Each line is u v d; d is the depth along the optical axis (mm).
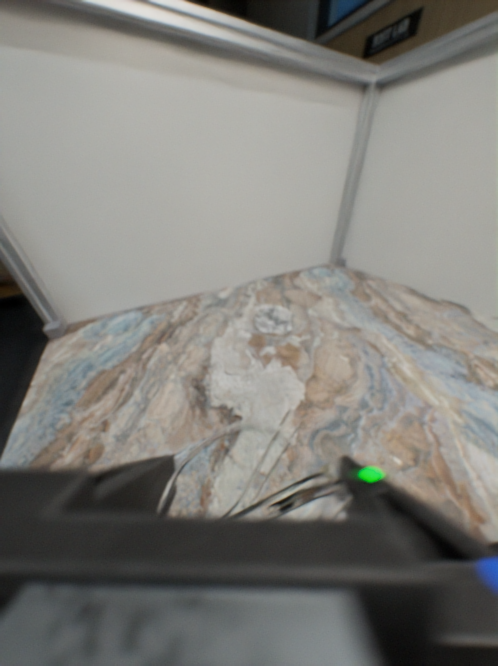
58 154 512
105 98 505
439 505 292
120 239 655
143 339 620
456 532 51
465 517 281
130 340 617
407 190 802
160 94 546
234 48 561
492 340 588
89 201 579
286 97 687
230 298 833
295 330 644
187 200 692
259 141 711
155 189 637
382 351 558
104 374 507
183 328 664
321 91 729
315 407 422
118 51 481
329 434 376
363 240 1008
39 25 419
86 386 477
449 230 731
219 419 404
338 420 398
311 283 943
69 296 663
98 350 582
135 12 443
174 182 652
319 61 649
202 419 405
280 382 477
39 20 416
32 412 424
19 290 2229
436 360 526
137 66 505
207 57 555
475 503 293
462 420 394
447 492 303
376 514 56
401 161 792
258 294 859
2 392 1384
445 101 653
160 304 801
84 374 508
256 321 665
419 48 642
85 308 701
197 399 443
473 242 688
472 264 705
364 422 394
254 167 743
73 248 611
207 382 481
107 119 522
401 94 738
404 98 734
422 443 361
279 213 879
